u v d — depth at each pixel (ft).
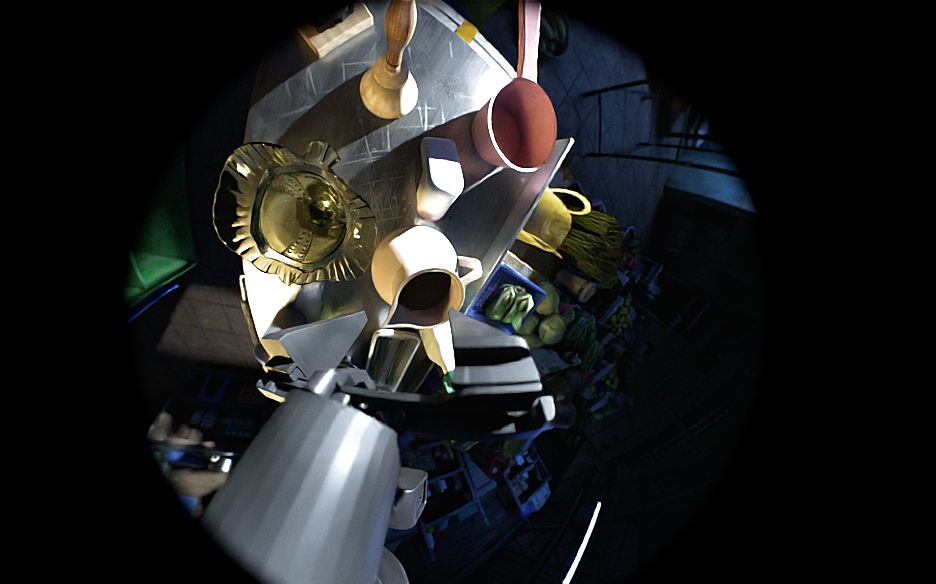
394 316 0.673
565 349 3.778
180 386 1.698
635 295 14.270
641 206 5.029
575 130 2.412
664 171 3.889
